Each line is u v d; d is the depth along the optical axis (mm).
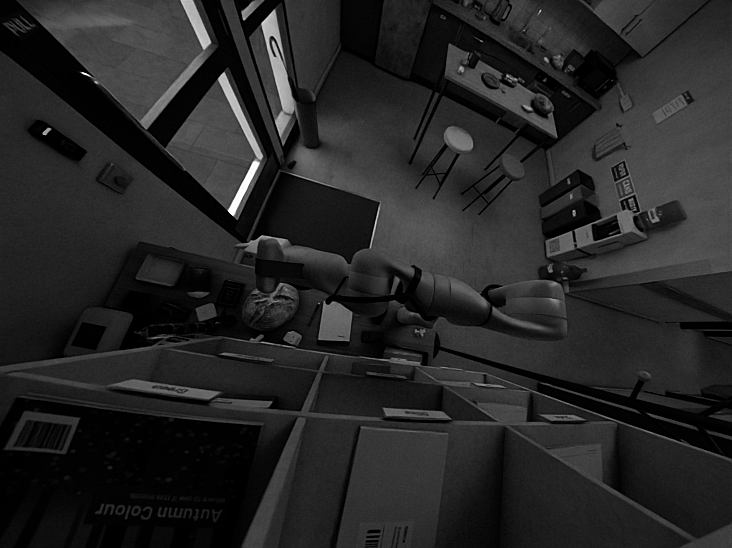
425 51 2477
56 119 464
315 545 153
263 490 153
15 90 389
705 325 3266
